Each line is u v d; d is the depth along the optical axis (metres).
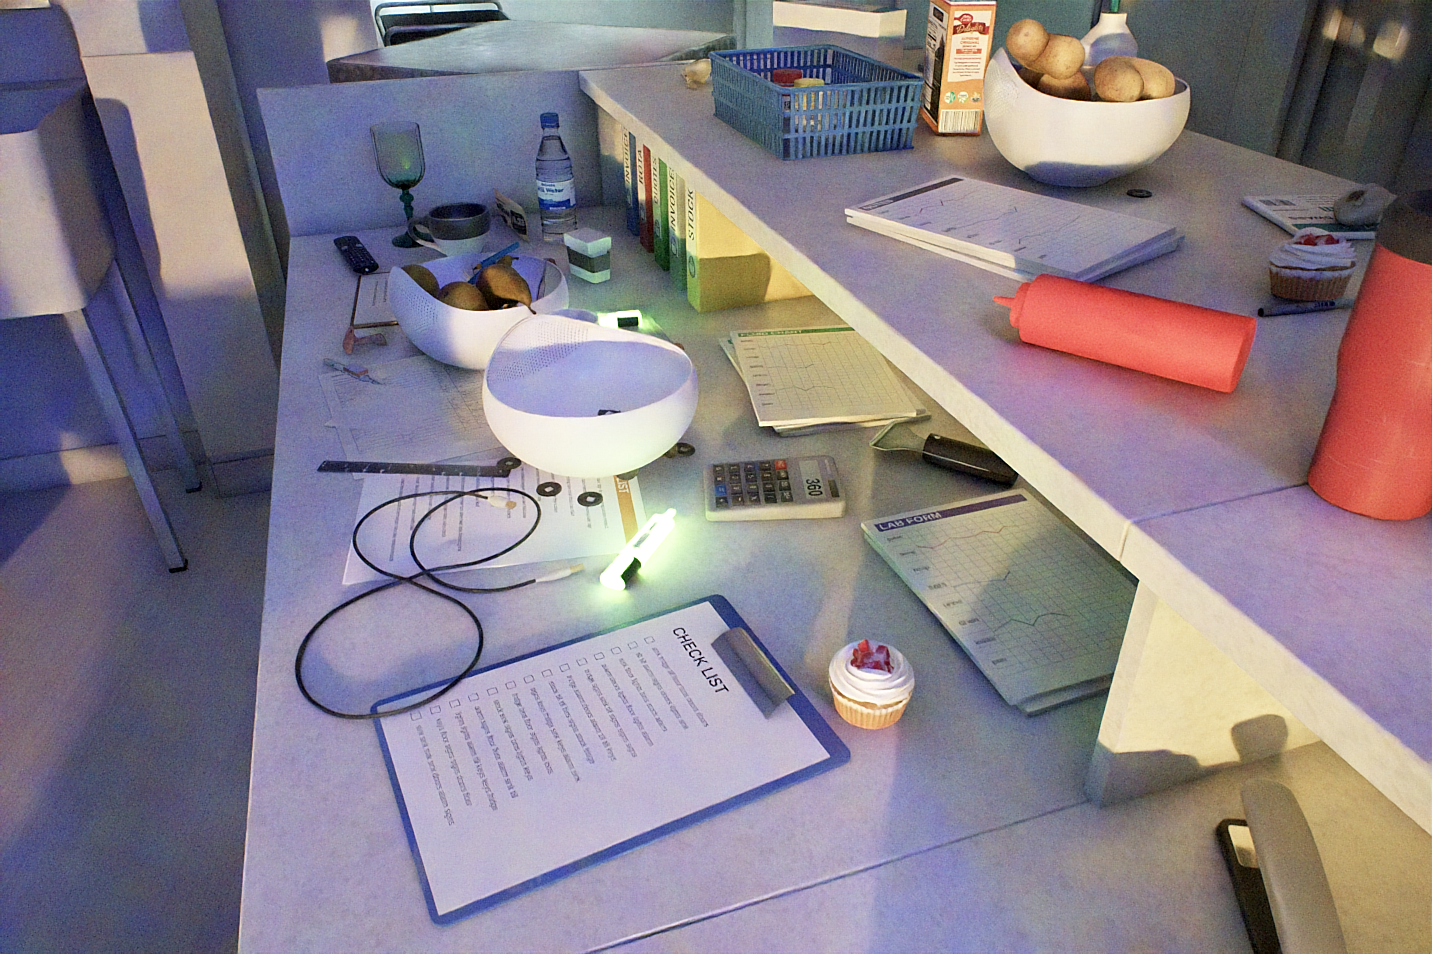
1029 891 0.669
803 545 1.006
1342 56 2.646
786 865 0.687
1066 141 1.105
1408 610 0.523
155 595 2.235
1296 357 0.786
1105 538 0.617
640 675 0.841
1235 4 2.820
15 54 2.152
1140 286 0.916
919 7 4.833
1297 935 0.589
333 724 0.802
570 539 1.017
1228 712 0.718
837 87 1.265
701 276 1.490
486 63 2.207
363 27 2.768
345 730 0.796
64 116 1.974
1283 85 2.719
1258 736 0.748
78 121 2.070
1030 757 0.768
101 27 2.014
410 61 2.235
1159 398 0.728
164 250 2.243
